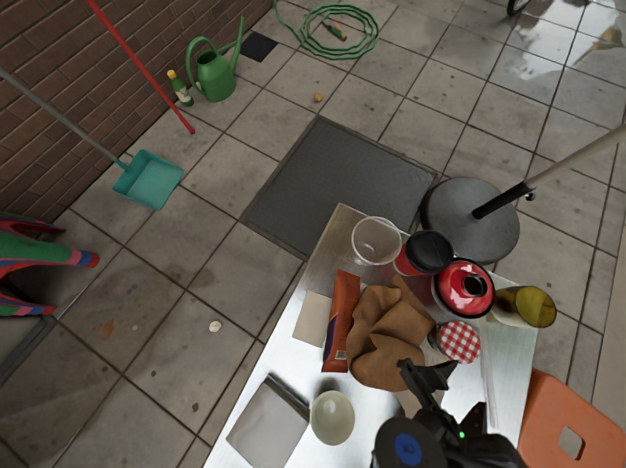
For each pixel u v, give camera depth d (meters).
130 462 0.856
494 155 1.288
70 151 1.079
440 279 0.452
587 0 1.728
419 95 1.423
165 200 1.189
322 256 0.542
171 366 0.955
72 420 0.897
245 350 0.976
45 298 1.039
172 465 0.854
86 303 1.033
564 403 0.639
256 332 0.997
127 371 0.949
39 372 0.948
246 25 1.576
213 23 1.369
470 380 0.463
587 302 1.040
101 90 1.065
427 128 1.345
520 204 1.192
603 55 1.539
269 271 1.080
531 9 1.688
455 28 1.618
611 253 1.112
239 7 1.464
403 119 1.366
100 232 1.138
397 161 1.271
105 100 1.098
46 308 0.991
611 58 1.530
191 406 0.912
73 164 1.112
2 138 0.878
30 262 0.865
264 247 1.117
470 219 1.071
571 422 0.626
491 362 0.473
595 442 0.612
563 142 1.315
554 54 1.539
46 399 0.918
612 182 1.234
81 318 1.013
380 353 0.423
